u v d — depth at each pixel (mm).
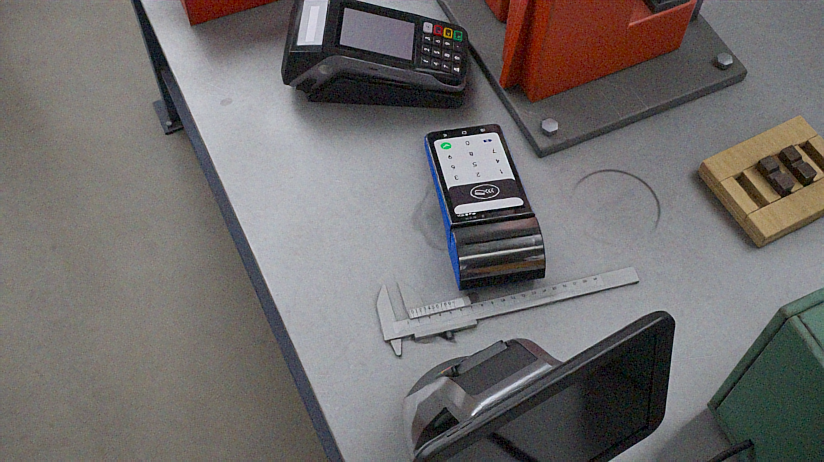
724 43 1049
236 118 1009
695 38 1052
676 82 1020
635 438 724
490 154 959
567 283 909
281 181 969
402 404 850
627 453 830
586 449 696
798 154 952
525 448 647
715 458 800
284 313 894
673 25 999
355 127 1005
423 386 830
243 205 954
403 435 836
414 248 931
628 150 994
